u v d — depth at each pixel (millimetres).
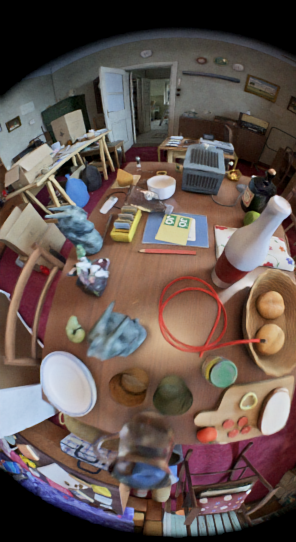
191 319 372
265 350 309
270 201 158
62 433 538
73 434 511
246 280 421
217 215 513
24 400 315
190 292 398
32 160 535
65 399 244
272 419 229
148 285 398
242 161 2323
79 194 1323
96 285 340
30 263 286
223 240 463
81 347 322
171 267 422
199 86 943
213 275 391
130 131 2072
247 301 318
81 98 795
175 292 390
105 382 295
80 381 273
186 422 268
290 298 366
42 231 990
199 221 488
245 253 238
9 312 224
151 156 2113
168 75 1128
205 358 323
